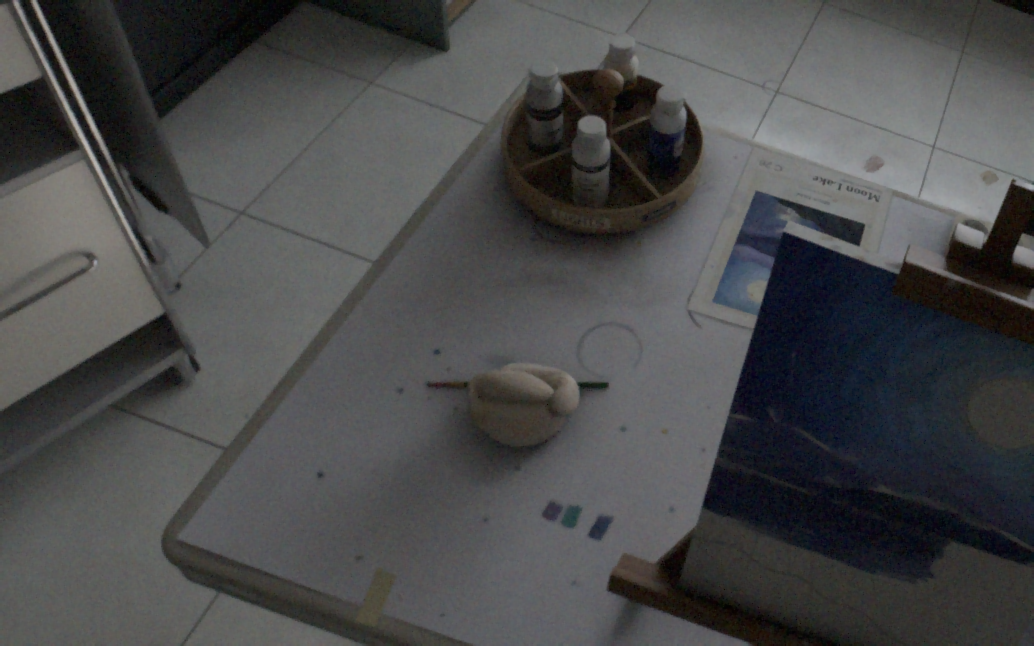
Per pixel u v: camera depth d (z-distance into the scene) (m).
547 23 2.435
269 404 0.895
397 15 2.204
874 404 0.726
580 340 1.057
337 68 2.122
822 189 1.327
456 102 2.165
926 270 0.653
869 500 0.767
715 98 2.434
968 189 2.484
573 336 1.057
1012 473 0.740
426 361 0.980
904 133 2.556
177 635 1.298
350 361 0.952
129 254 1.299
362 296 1.006
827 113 2.521
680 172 1.241
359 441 0.900
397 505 0.872
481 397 0.927
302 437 0.884
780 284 0.690
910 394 0.718
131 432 1.463
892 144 2.514
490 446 0.941
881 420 0.731
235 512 0.819
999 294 0.658
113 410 1.476
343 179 1.928
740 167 1.310
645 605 0.827
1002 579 0.789
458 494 0.898
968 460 0.739
